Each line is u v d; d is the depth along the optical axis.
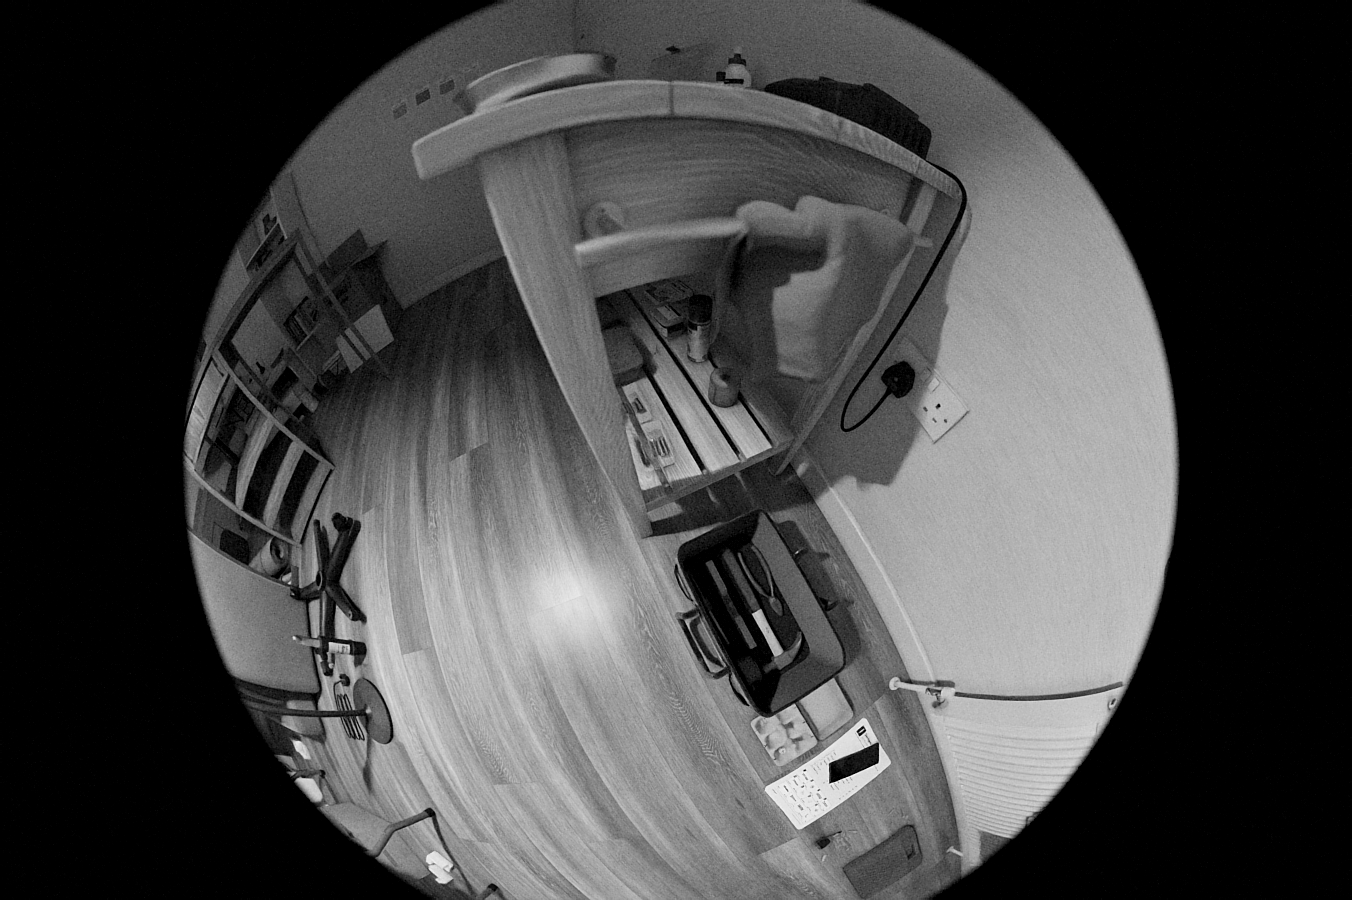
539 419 0.871
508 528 0.712
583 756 0.459
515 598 0.631
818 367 0.187
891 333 0.370
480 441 0.837
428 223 1.017
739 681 0.419
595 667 0.568
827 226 0.122
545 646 0.583
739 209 0.125
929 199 0.162
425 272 1.270
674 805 0.400
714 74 0.264
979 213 0.139
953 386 0.302
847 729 0.475
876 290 0.182
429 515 0.718
